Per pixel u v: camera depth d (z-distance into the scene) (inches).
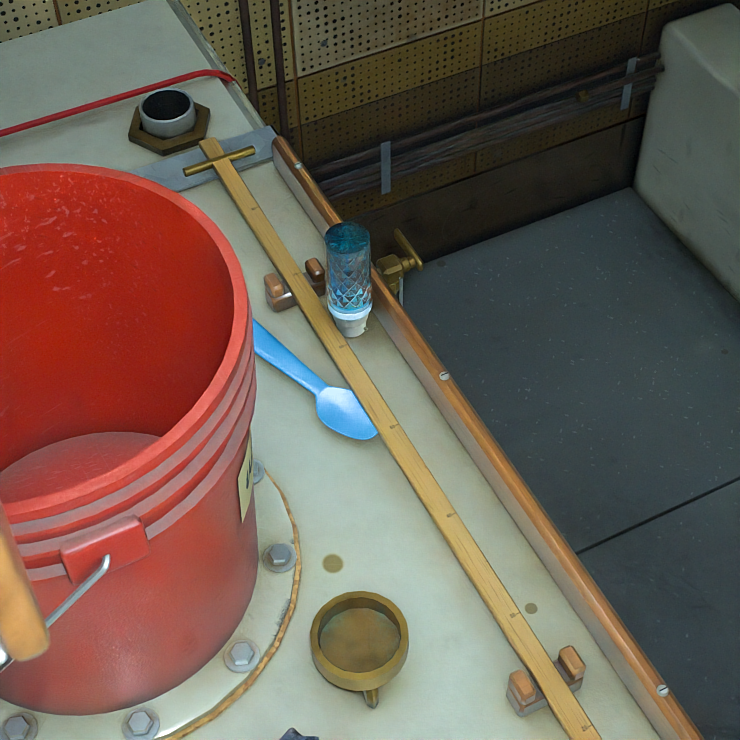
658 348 81.70
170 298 29.22
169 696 29.43
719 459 76.06
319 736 29.15
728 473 75.40
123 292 29.84
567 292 84.96
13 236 28.51
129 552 23.56
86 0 61.05
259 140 42.30
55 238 28.75
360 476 33.75
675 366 80.72
